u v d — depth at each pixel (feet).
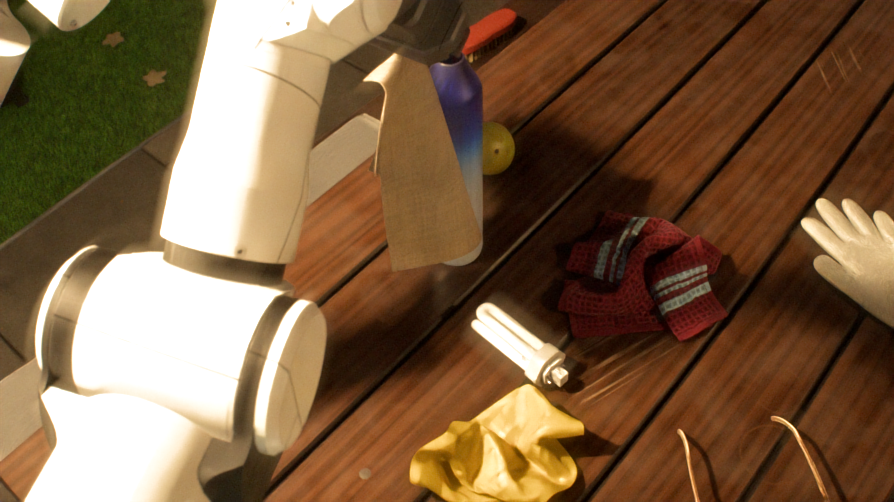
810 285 3.592
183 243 1.478
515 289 3.621
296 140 1.515
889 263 3.553
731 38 4.646
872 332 3.431
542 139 4.178
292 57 1.475
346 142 5.599
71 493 1.252
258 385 1.351
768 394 3.272
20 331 6.600
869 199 3.890
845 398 3.246
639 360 3.388
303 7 1.438
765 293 3.574
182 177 1.490
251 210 1.474
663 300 3.474
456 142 3.178
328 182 5.382
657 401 3.275
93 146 7.953
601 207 3.894
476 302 3.584
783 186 3.951
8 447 4.251
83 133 8.032
